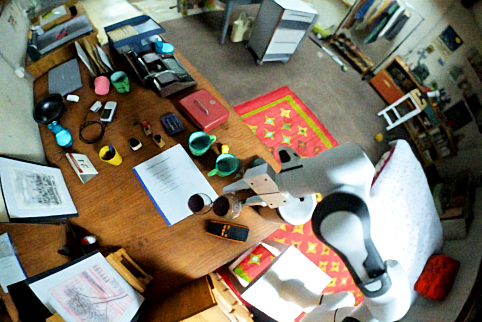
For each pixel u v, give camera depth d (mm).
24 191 504
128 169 807
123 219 728
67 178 773
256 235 728
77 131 861
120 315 372
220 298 575
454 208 885
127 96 945
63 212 637
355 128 1836
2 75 619
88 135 856
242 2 1608
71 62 1013
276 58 1988
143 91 959
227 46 2168
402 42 1298
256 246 1239
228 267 1179
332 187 305
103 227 709
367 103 2019
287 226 1426
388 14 1159
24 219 437
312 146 1707
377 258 174
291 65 2122
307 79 2050
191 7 2328
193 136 786
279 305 709
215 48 2139
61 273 359
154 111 917
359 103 1998
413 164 1274
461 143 1024
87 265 470
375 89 2134
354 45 2039
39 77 996
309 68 2137
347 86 2093
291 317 673
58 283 322
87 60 881
